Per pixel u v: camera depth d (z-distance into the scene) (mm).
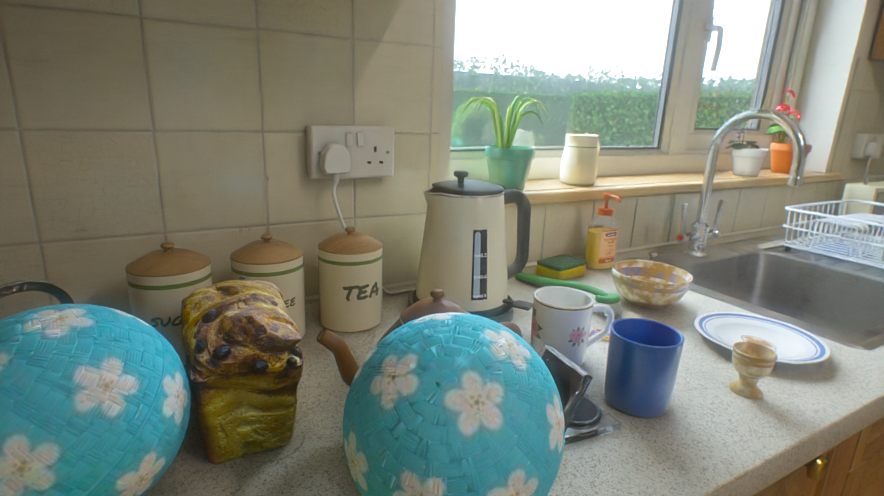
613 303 860
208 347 459
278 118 799
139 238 745
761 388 662
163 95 715
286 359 483
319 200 866
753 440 555
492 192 771
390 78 873
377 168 869
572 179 1189
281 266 692
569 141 1183
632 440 547
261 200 818
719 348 772
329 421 559
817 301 1238
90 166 693
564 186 1179
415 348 370
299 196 847
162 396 390
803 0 1671
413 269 996
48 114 657
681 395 638
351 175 849
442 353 361
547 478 362
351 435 370
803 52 1722
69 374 346
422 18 874
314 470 484
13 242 673
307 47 794
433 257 794
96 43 663
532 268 1124
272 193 824
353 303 763
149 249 755
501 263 807
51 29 637
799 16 1697
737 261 1296
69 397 340
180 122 733
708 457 524
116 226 727
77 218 701
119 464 358
